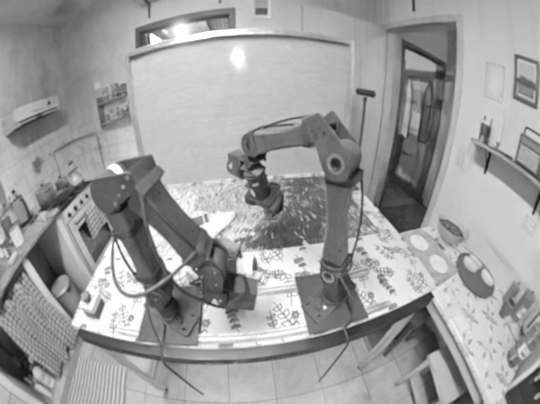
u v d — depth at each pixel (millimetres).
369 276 618
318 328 462
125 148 1740
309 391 911
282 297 580
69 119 1411
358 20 1220
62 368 618
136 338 427
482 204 689
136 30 1208
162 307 418
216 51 902
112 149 1711
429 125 2180
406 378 725
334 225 415
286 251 745
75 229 1118
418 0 755
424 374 787
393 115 1929
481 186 692
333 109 1135
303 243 777
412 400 671
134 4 1066
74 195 1174
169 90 960
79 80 1259
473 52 512
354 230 827
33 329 457
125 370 889
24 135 768
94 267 1309
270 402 868
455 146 879
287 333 463
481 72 510
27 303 489
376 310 497
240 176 591
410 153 2800
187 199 1068
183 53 875
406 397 707
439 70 1694
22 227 705
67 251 1054
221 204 1020
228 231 844
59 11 596
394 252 697
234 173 594
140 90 922
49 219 830
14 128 544
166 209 312
